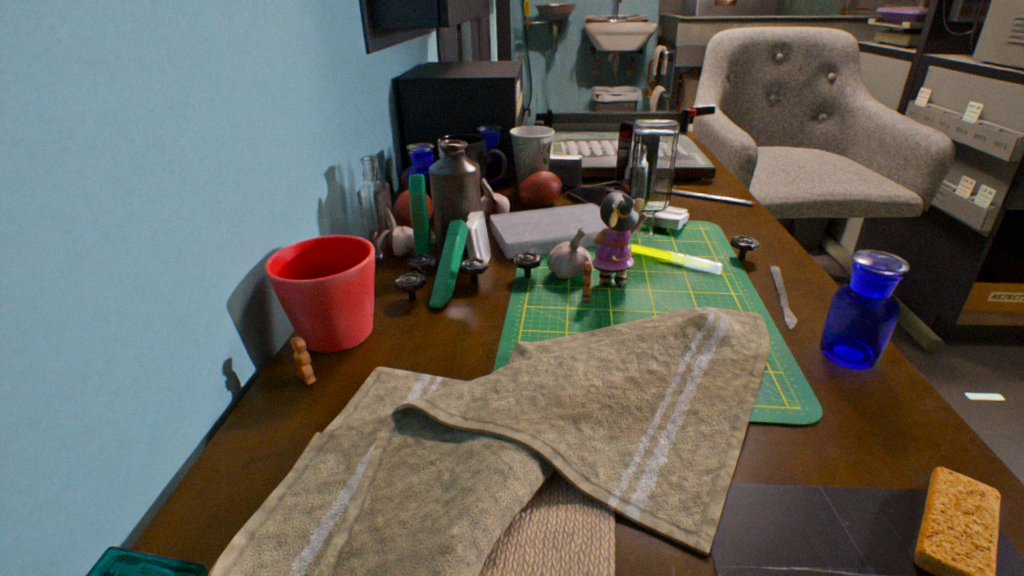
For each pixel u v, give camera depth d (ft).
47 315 1.010
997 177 4.925
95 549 1.124
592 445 1.367
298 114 2.020
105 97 1.136
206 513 1.256
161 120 1.305
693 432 1.441
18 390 0.954
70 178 1.055
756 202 2.999
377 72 2.920
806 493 1.271
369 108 2.804
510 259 2.421
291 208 1.980
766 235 2.601
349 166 2.542
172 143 1.346
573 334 1.874
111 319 1.164
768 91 6.185
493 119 3.240
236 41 1.610
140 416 1.252
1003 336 5.787
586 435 1.381
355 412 1.538
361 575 1.080
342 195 2.464
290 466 1.381
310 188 2.134
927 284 5.871
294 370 1.735
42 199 0.996
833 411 1.519
